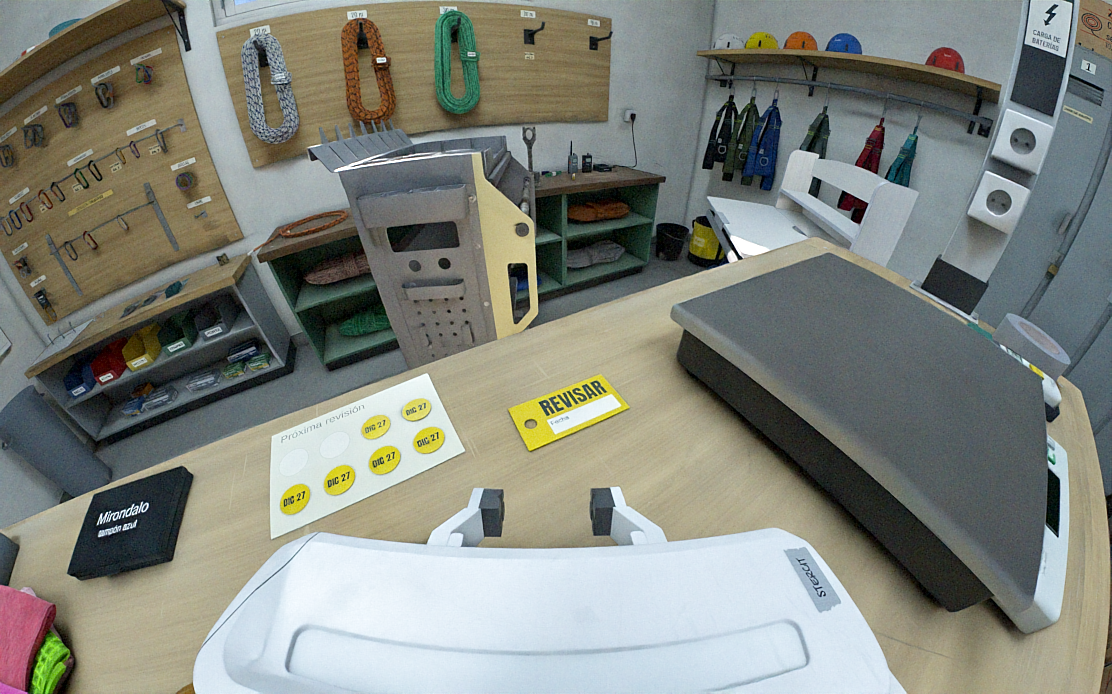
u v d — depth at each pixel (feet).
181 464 0.657
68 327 2.944
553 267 6.815
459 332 3.158
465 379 0.942
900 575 0.440
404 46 4.024
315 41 3.354
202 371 4.763
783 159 6.355
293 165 4.253
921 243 4.459
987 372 0.580
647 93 6.589
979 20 1.893
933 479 0.390
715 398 0.863
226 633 0.170
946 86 2.882
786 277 0.977
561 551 0.339
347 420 0.813
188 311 4.084
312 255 5.109
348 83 3.765
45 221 2.060
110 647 0.260
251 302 4.301
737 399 0.767
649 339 1.078
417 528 0.600
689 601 0.264
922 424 0.483
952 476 0.385
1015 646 0.225
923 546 0.391
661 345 1.052
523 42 4.804
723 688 0.184
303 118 3.912
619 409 0.836
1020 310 2.458
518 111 5.551
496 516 0.451
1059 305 1.925
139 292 3.653
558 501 0.651
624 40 5.587
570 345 1.059
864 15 3.476
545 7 4.592
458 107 4.853
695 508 0.624
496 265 2.709
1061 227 1.660
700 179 8.597
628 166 7.556
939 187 3.819
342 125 4.279
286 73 3.232
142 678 0.251
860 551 0.500
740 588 0.270
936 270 1.311
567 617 0.256
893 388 0.567
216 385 4.478
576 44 5.213
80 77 1.552
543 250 6.954
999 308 2.736
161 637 0.329
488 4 4.153
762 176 6.732
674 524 0.601
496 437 0.781
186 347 3.898
